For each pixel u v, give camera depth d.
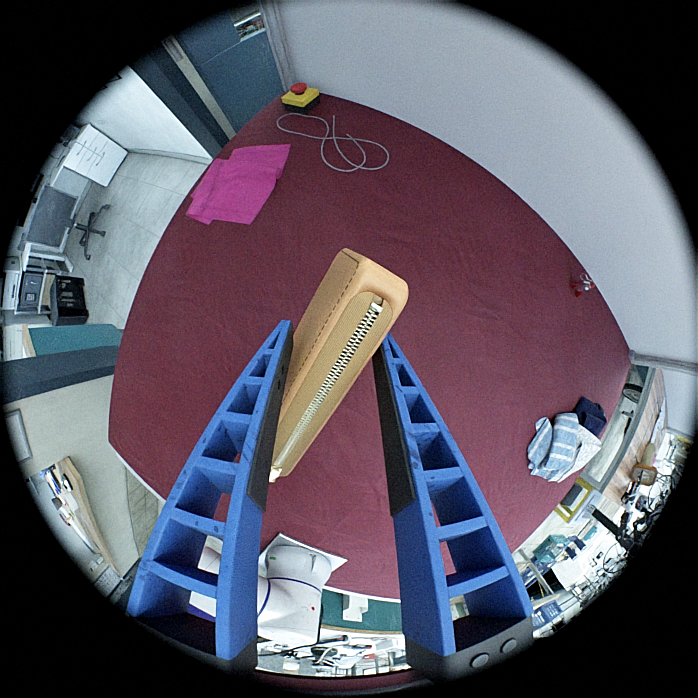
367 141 0.412
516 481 0.477
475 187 0.423
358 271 0.078
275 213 0.428
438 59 0.184
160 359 0.450
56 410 0.327
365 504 0.475
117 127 0.560
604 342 0.450
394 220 0.430
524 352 0.450
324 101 0.402
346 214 0.429
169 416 0.460
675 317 0.171
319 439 0.462
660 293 0.203
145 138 0.792
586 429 0.406
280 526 0.482
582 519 0.817
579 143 0.167
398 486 0.057
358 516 0.478
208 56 0.180
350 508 0.476
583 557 1.537
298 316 0.444
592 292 0.439
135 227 1.131
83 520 0.363
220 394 0.455
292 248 0.434
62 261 1.121
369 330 0.083
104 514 0.571
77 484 0.336
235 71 0.288
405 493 0.051
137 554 0.911
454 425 0.461
